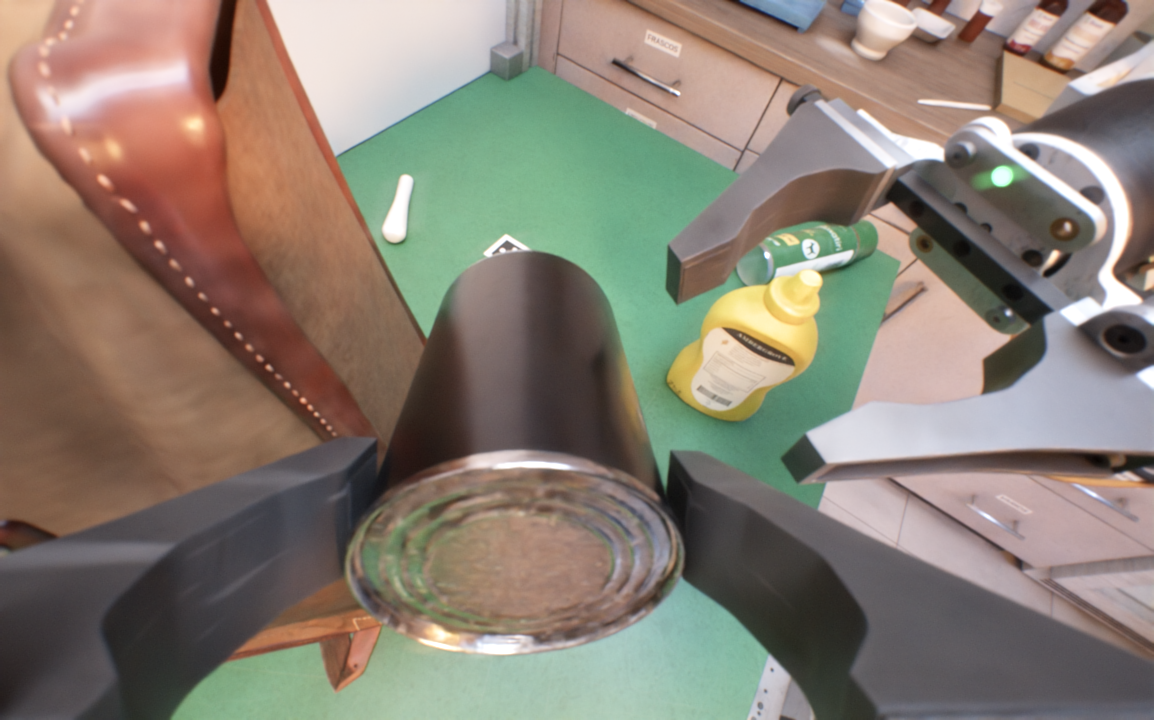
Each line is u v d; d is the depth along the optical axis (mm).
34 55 57
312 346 104
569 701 341
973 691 51
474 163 624
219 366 89
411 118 650
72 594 55
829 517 90
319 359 107
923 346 979
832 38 819
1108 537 1049
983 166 139
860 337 578
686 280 156
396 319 198
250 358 92
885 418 115
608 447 95
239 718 307
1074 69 939
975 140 138
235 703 310
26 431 83
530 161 645
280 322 93
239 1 99
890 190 163
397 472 92
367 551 97
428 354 133
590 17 893
